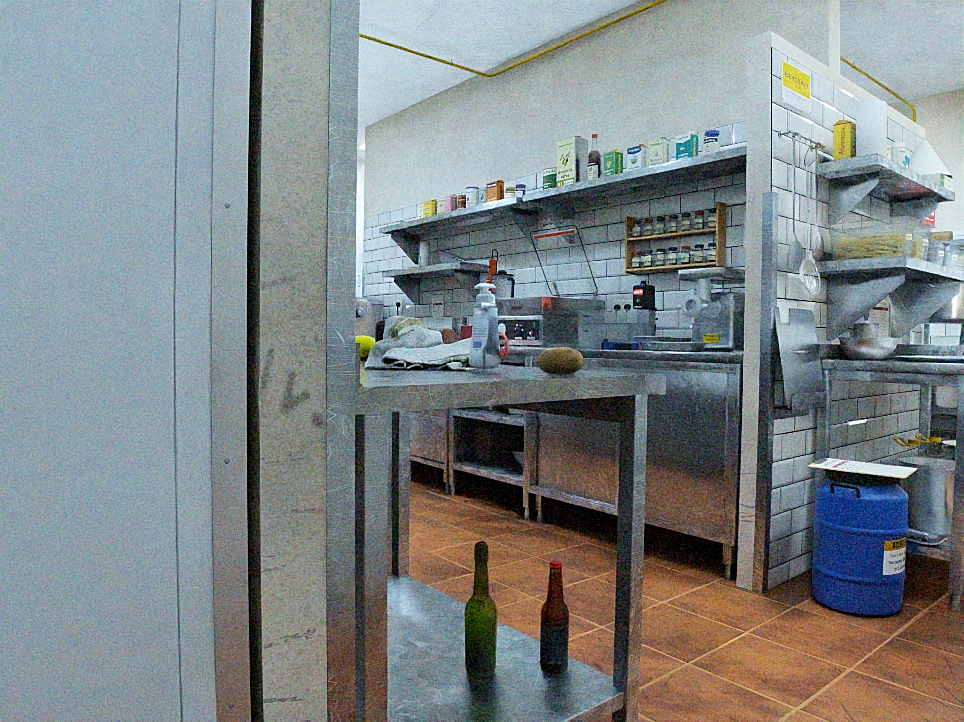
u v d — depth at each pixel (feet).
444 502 12.782
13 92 2.116
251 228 2.747
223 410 2.585
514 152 15.160
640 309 11.514
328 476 2.885
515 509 12.327
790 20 10.178
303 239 2.787
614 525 11.310
